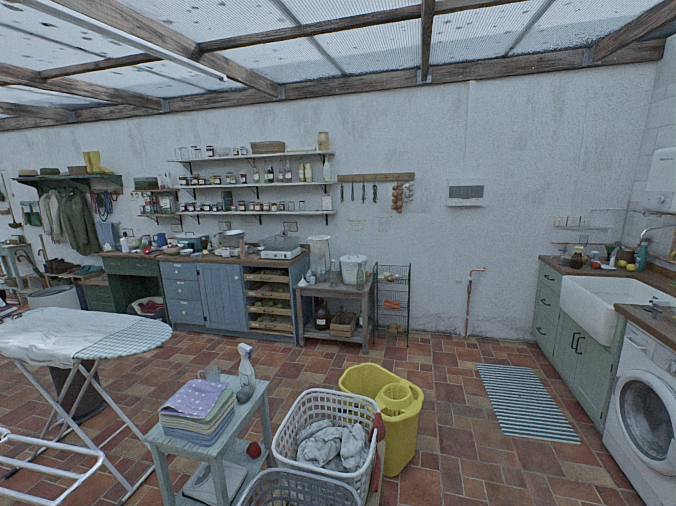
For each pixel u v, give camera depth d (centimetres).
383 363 265.0
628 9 164.9
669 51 209.1
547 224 262.5
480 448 179.3
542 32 191.0
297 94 285.2
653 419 159.1
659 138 215.1
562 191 253.6
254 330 307.9
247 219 336.9
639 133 231.3
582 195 250.7
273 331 304.6
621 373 164.3
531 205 262.1
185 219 358.8
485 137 258.3
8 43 169.2
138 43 143.8
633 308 158.0
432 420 201.1
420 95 263.1
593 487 155.2
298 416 138.1
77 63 205.1
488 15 163.8
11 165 410.3
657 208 186.7
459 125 261.1
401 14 150.0
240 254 291.1
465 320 302.1
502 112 250.7
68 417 157.7
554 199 256.5
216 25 159.9
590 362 190.8
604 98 231.5
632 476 154.2
